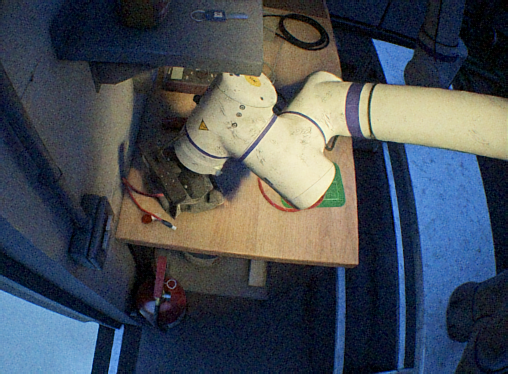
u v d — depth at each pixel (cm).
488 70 250.7
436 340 79.6
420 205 98.5
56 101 43.7
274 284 170.2
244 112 54.3
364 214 185.8
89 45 39.7
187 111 103.0
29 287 63.1
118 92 73.1
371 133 55.3
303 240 86.7
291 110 60.7
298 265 174.2
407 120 48.6
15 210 36.7
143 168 95.1
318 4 128.2
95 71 55.5
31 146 34.2
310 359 153.4
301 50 115.3
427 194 100.1
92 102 57.9
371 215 185.5
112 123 72.2
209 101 56.8
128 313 119.0
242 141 57.1
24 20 31.5
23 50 32.9
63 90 45.3
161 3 38.3
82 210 51.8
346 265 85.3
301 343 157.1
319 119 59.2
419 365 78.8
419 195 100.0
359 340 156.1
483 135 38.8
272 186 59.9
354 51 227.9
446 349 77.8
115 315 123.0
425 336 80.5
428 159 105.9
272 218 89.3
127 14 38.7
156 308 103.9
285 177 56.9
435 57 86.0
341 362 139.6
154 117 102.0
